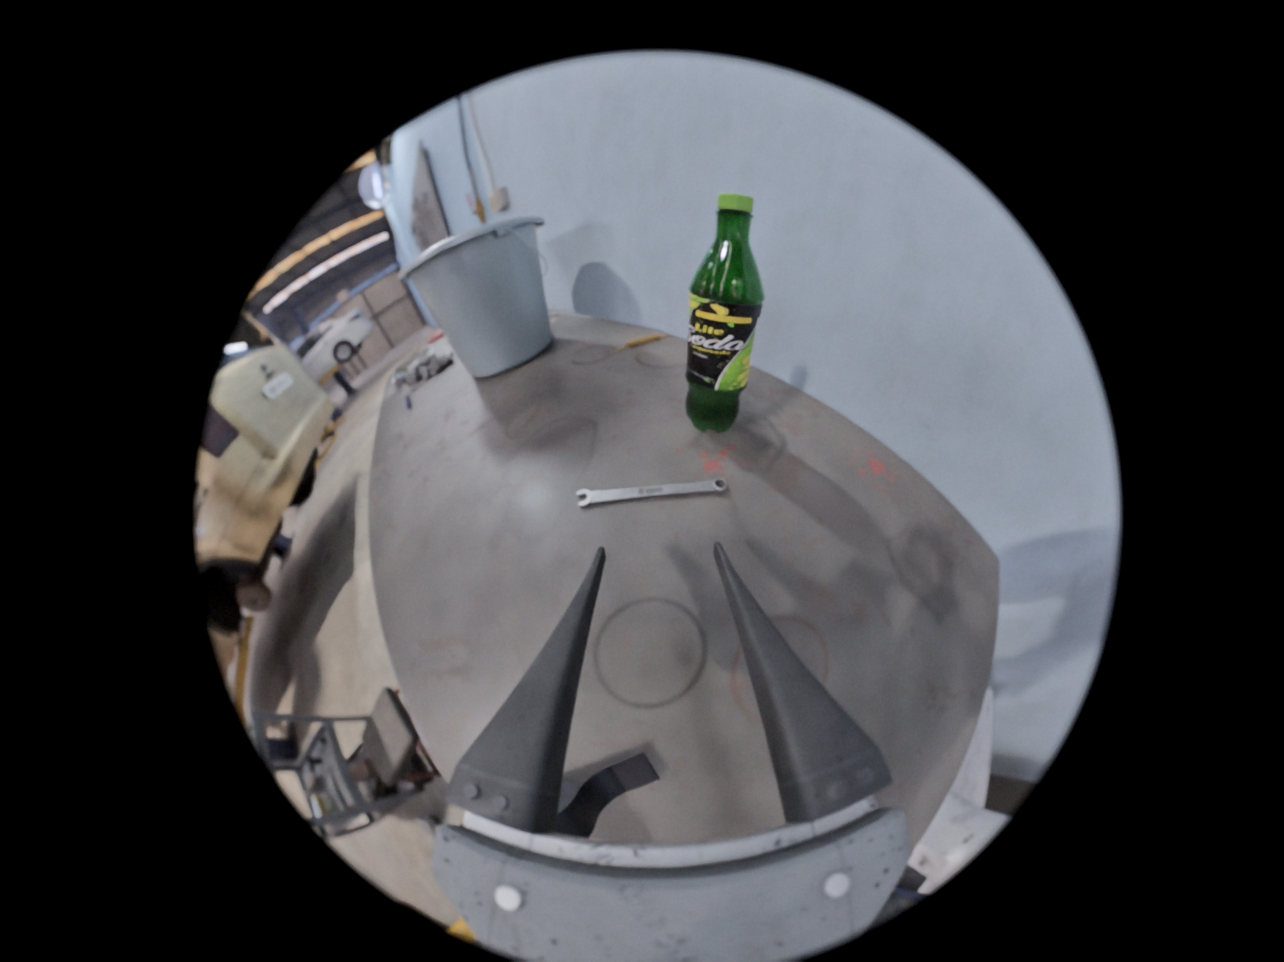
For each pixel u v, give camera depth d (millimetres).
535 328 365
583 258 398
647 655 166
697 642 169
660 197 207
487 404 339
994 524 166
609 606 184
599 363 372
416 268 158
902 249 95
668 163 148
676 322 406
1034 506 98
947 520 205
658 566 199
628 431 279
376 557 205
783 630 169
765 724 60
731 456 255
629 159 156
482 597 186
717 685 152
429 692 138
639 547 208
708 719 140
